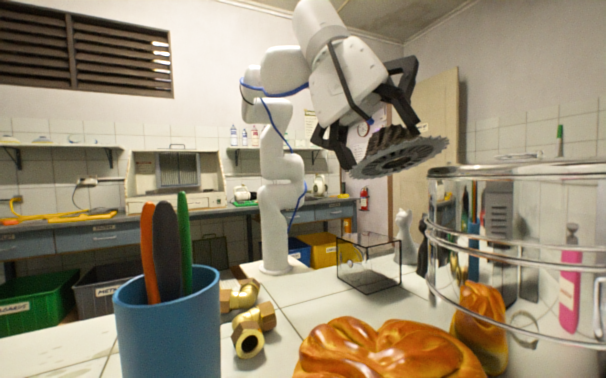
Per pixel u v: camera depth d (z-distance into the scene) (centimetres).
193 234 223.7
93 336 30.1
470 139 251.1
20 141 174.0
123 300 20.6
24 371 24.9
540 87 200.5
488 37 231.7
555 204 17.4
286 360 25.1
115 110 196.1
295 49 44.0
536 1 199.7
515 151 217.7
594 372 17.3
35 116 176.9
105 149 182.7
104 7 190.4
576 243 17.0
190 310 18.5
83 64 191.7
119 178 197.3
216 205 181.3
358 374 17.6
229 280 198.7
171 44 210.2
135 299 22.1
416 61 27.8
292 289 40.6
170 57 210.1
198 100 220.9
